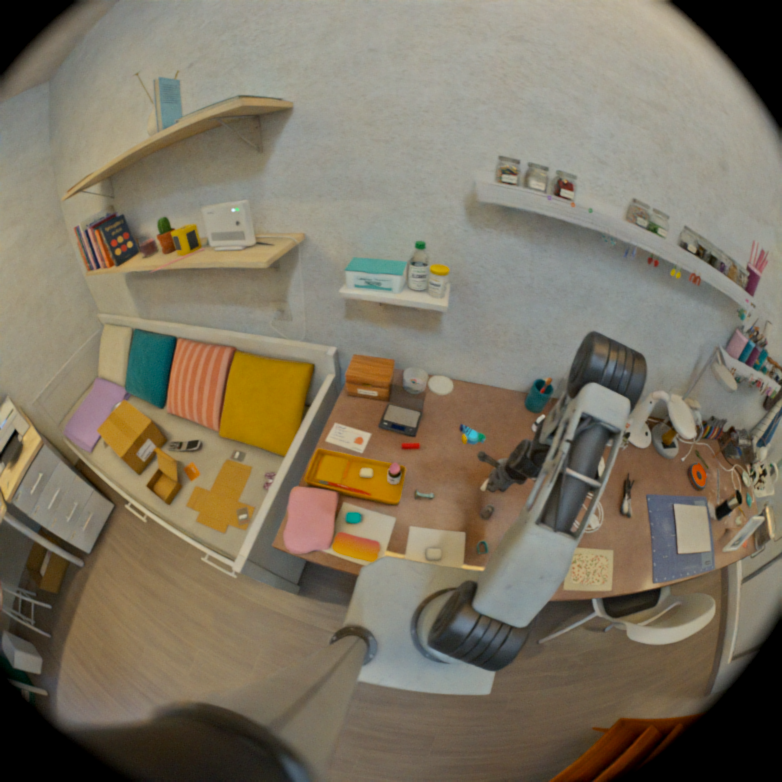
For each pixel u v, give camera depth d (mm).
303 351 1183
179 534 1008
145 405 1396
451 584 477
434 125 570
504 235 724
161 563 1143
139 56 384
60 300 1198
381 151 654
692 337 650
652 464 764
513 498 762
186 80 515
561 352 911
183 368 1280
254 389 1190
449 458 873
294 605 1092
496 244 749
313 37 424
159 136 486
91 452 1141
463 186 666
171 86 431
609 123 391
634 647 635
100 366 1487
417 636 394
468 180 651
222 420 1235
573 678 648
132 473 1085
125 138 671
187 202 873
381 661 368
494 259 781
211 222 768
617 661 618
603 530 638
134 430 1079
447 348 1047
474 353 1027
